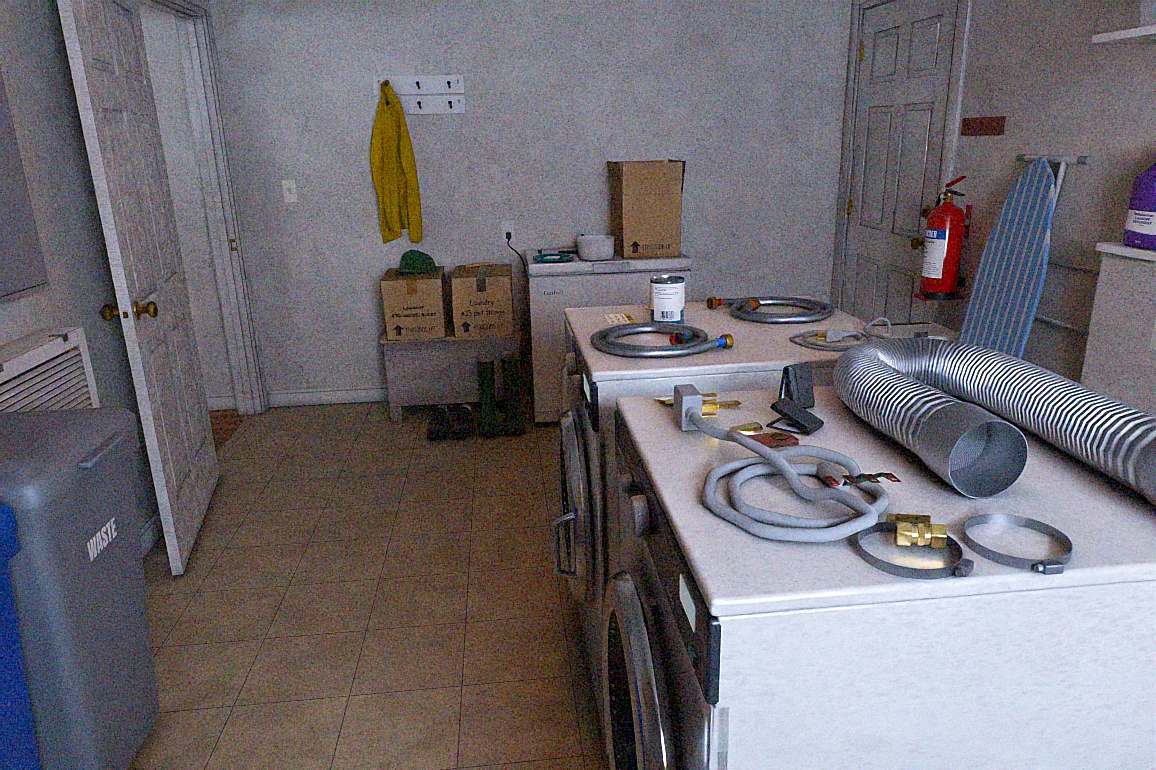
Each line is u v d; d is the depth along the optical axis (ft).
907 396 3.785
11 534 4.593
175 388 9.803
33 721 5.484
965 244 11.014
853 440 4.056
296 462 12.387
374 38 13.387
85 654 5.573
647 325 6.368
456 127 13.947
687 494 3.490
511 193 14.382
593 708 6.914
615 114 14.174
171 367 9.722
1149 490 3.164
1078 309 8.916
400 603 8.549
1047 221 8.888
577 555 6.080
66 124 8.494
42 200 7.970
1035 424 3.900
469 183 14.250
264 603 8.605
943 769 3.024
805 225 15.152
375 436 13.404
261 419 14.355
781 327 6.419
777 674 2.808
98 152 7.751
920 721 2.942
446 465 12.145
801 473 3.647
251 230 14.081
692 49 13.992
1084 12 8.589
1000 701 2.956
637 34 13.821
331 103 13.612
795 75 14.315
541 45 13.704
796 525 3.132
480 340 13.834
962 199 11.028
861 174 14.035
